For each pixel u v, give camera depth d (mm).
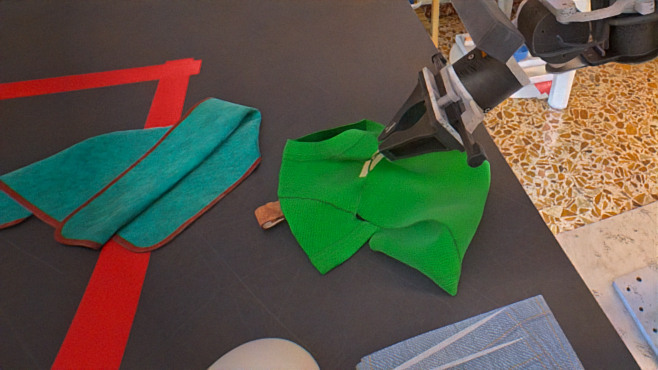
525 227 423
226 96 522
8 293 302
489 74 374
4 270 314
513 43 322
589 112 1778
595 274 654
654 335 566
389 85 591
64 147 416
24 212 349
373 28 716
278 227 380
